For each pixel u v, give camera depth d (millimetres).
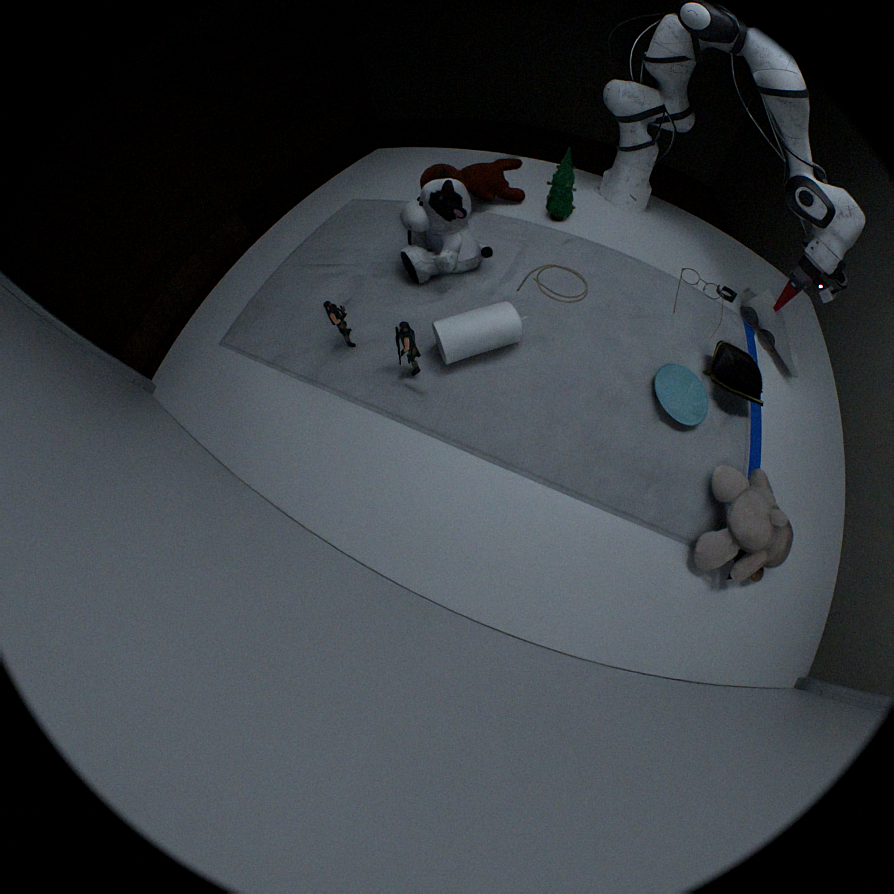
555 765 99
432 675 178
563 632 344
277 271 605
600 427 427
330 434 453
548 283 521
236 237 1855
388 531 403
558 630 345
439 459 430
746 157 1127
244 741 53
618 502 392
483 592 370
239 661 95
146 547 115
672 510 380
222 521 241
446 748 101
